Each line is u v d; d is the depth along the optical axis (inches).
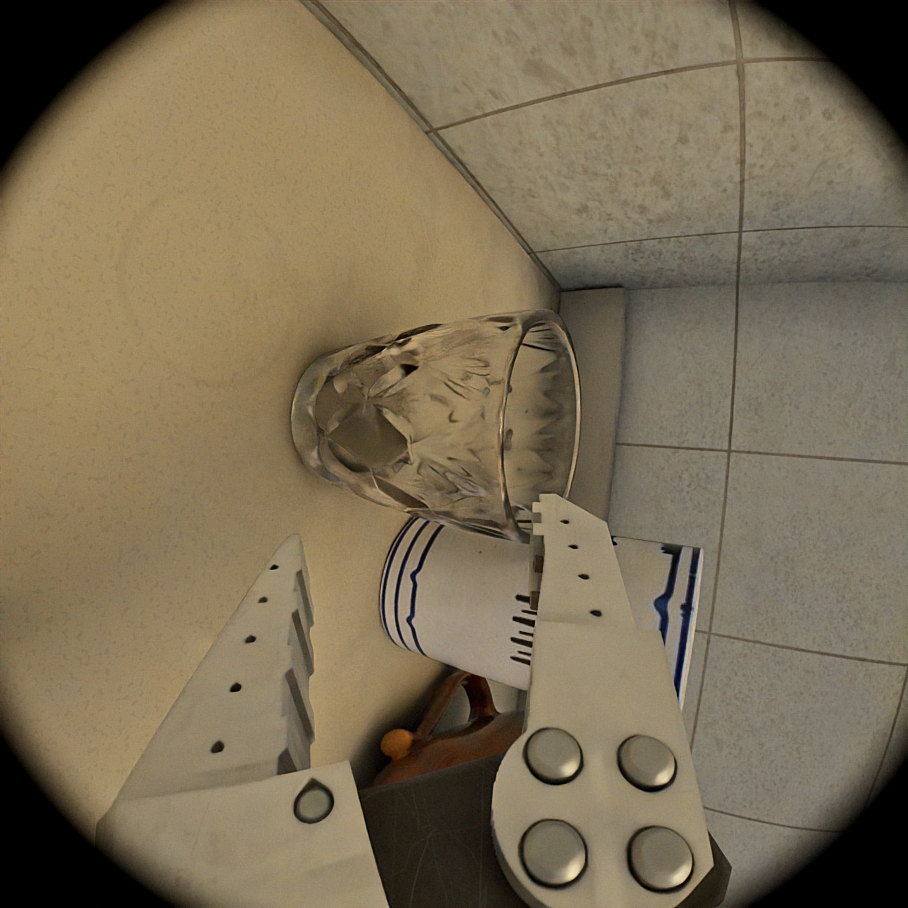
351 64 7.21
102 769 4.66
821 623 12.83
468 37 6.96
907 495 12.01
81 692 4.52
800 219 10.57
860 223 10.10
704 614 14.48
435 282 9.96
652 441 15.76
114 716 4.84
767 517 13.87
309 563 7.45
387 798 1.97
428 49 7.28
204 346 5.65
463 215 10.74
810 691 12.74
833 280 13.24
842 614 12.57
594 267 15.07
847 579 12.61
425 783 2.03
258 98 5.83
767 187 9.65
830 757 12.16
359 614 8.61
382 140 8.10
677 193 10.52
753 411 14.32
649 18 6.09
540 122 8.84
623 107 8.11
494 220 12.11
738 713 13.64
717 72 6.87
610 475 15.69
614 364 15.76
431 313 9.92
